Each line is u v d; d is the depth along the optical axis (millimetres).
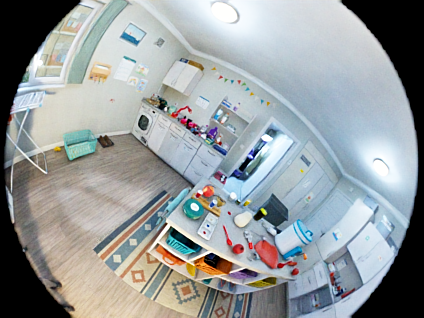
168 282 736
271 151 3362
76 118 939
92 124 1327
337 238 932
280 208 1790
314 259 1076
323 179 2088
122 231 911
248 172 4350
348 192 1459
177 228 541
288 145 2368
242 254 572
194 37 1355
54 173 570
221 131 2510
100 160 1352
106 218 883
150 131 2289
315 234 1787
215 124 2500
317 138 1926
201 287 833
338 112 842
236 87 2147
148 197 1526
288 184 2405
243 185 3805
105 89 1166
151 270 761
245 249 618
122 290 402
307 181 2241
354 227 712
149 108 2143
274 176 2456
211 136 2336
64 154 831
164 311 416
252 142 2385
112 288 354
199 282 827
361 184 1117
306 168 2181
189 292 726
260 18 448
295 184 2353
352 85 353
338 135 1198
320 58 458
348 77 335
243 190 3335
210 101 2379
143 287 553
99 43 474
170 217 552
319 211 2115
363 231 514
